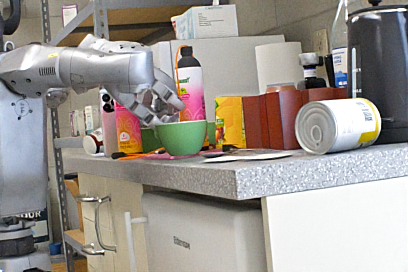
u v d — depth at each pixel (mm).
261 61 1824
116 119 1711
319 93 1321
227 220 1060
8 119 1295
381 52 1196
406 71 1189
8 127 1295
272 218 979
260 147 1418
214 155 1284
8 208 1319
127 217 1459
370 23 1207
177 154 1393
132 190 1653
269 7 2238
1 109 1286
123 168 1535
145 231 1500
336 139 1053
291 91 1303
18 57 1271
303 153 1160
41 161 1342
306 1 2016
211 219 1123
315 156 1053
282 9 2158
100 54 1219
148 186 1573
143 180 1394
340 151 1113
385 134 1177
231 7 1964
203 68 1922
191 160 1286
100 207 2012
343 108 1074
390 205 1039
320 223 1002
